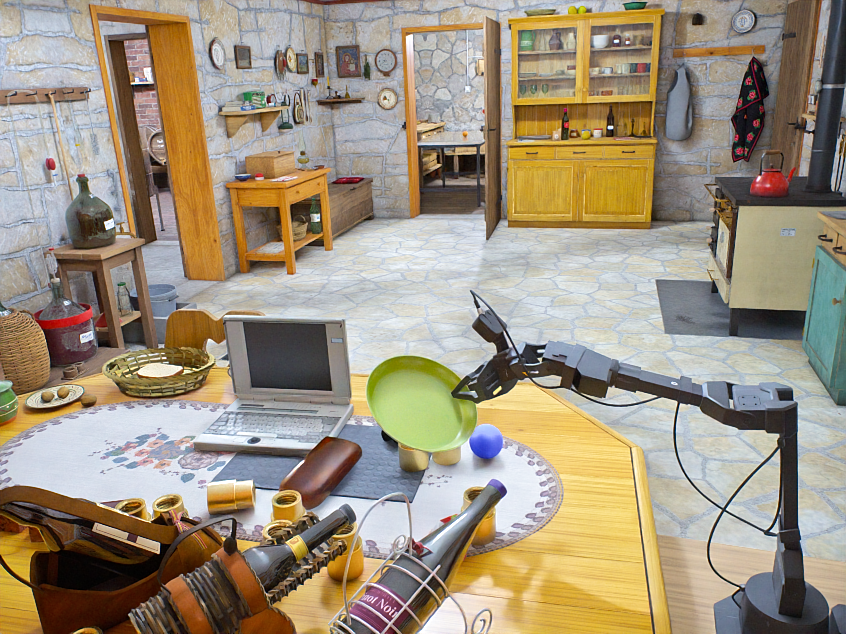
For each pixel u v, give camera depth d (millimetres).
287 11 6552
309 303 4983
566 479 1344
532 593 1054
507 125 7245
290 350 1615
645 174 6600
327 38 7430
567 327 4300
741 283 3949
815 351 3425
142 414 1684
